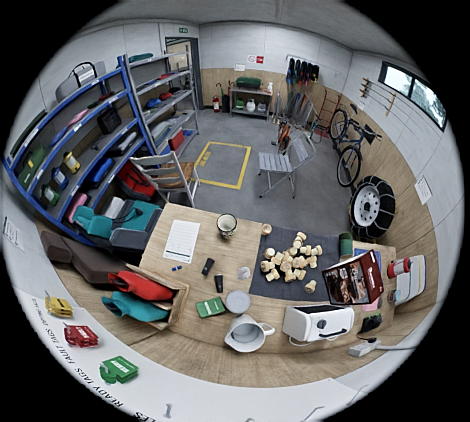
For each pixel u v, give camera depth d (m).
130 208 1.131
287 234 0.711
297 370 0.228
